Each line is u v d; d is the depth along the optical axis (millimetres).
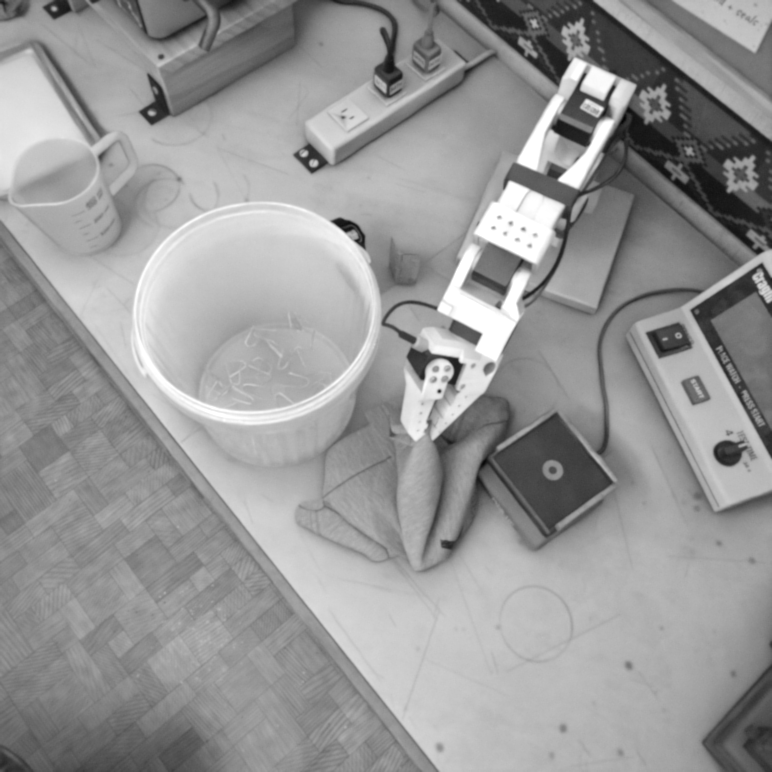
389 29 968
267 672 1492
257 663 1497
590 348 805
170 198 859
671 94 788
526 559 718
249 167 879
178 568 1562
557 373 792
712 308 753
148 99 912
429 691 671
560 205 583
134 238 837
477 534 725
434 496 676
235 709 1464
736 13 665
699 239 862
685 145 814
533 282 814
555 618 698
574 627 696
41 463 1636
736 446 703
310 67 939
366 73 939
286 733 1451
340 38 959
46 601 1528
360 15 975
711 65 711
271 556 711
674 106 794
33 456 1641
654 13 726
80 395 1698
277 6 867
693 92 765
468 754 652
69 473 1630
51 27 950
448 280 830
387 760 1440
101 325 795
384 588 703
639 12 737
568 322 816
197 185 867
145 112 901
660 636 695
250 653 1504
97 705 1459
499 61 954
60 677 1475
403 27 970
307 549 714
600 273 821
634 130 858
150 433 1670
